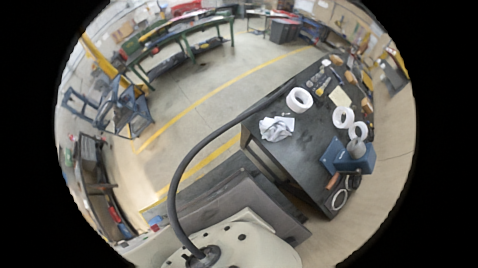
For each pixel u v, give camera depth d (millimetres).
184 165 242
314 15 1825
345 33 1412
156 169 1148
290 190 672
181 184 1087
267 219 233
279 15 1566
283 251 63
